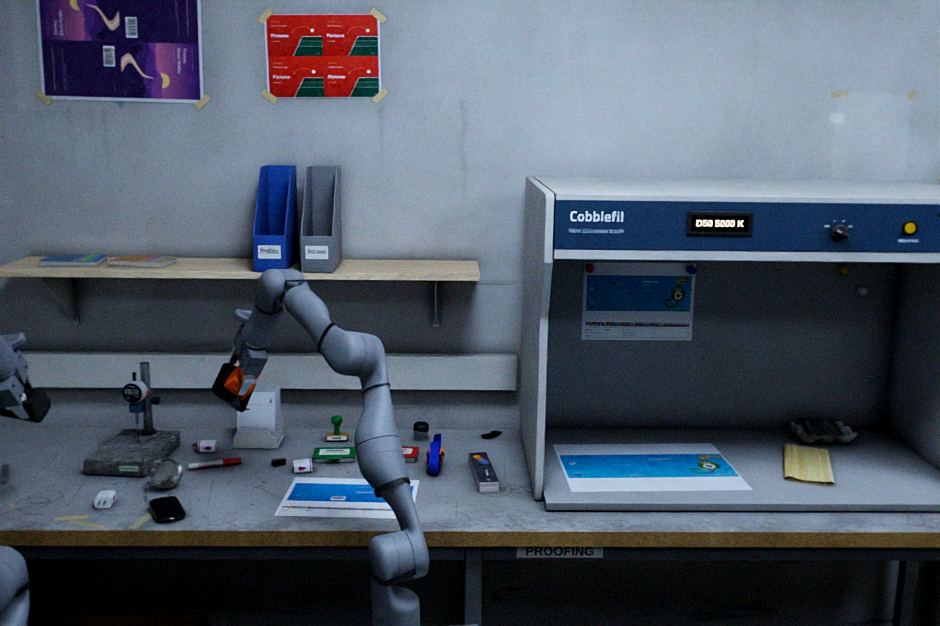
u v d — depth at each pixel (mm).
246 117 2555
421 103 2558
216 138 2564
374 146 2578
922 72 2572
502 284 2666
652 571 2858
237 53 2520
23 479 2290
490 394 2731
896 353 2604
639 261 2568
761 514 2147
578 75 2552
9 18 2488
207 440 2504
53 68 2515
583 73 2551
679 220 2011
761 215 2013
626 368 2629
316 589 2845
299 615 2861
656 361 2627
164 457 2429
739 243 2025
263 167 2502
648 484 2250
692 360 2629
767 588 2879
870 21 2541
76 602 2835
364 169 2591
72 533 2022
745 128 2592
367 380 1893
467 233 2634
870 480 2296
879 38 2551
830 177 2625
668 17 2527
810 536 2064
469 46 2530
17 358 1957
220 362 2642
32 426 2719
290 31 2510
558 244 2016
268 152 2575
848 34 2547
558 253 2021
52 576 2816
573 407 2649
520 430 2650
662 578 2864
